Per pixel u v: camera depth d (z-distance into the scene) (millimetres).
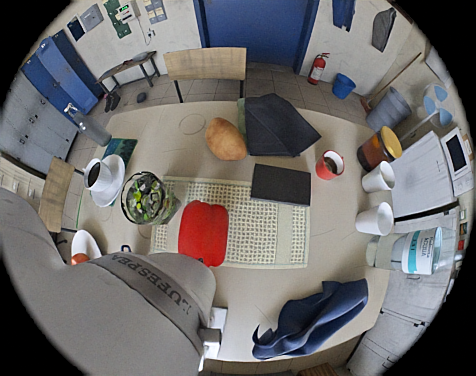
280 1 625
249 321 207
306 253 245
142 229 272
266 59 1507
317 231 259
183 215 211
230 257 251
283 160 307
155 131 348
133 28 765
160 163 317
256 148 303
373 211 200
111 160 316
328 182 288
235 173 302
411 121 683
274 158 310
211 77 591
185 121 351
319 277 228
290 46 1227
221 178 300
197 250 182
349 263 229
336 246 245
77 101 1115
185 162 315
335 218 264
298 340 141
